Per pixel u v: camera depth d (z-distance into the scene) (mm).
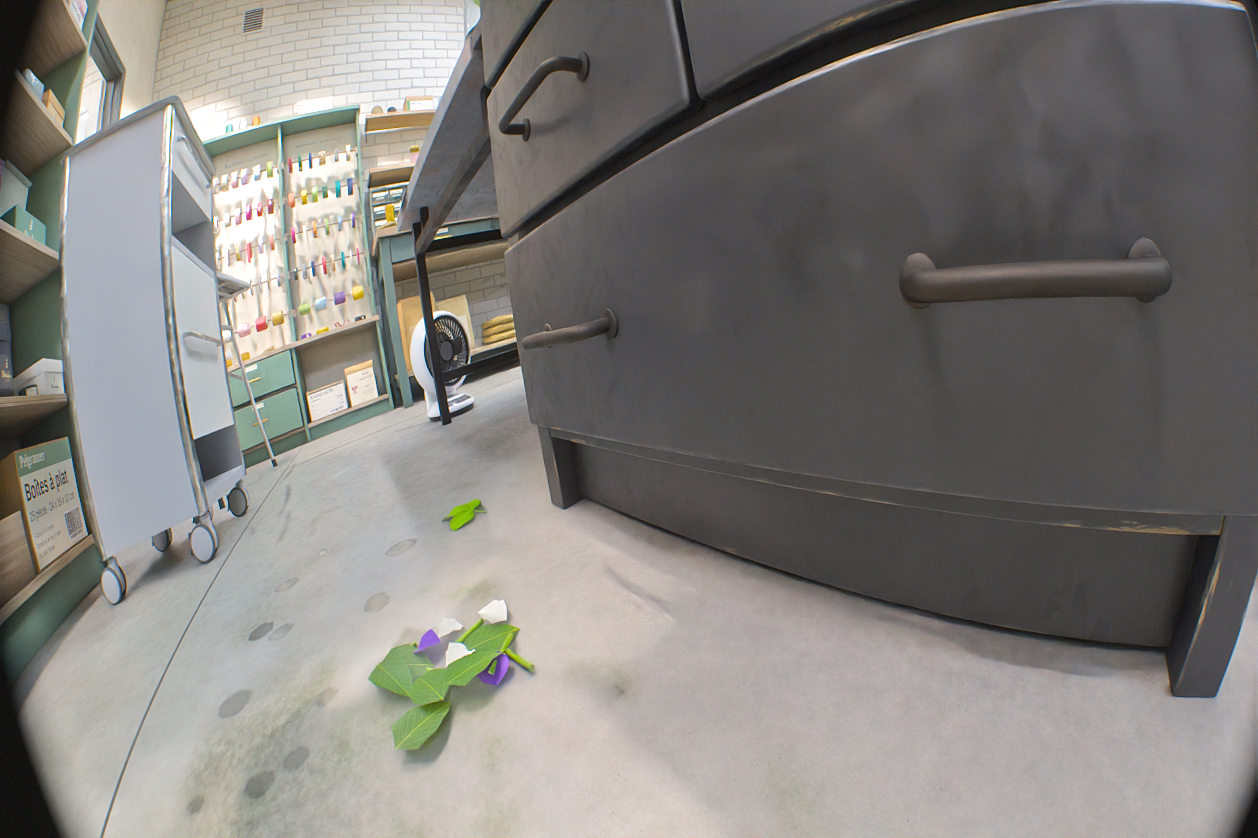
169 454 470
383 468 1003
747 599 327
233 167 1660
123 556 559
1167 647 87
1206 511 57
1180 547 86
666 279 299
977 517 201
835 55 190
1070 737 109
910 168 160
